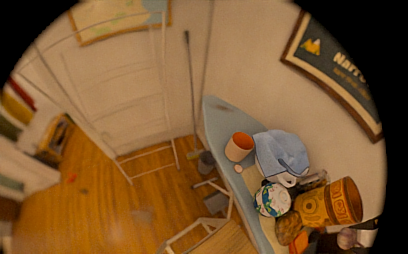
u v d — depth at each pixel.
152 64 0.623
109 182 1.218
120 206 1.096
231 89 0.635
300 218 0.222
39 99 0.923
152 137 1.355
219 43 0.481
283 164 0.247
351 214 0.086
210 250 0.283
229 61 0.512
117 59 0.487
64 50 0.245
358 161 0.127
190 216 1.080
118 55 0.466
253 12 0.179
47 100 1.133
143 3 0.214
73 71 0.392
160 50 0.542
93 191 1.153
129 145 1.304
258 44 0.290
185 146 1.473
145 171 1.297
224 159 0.365
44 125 1.135
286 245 0.213
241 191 0.315
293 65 0.217
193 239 0.976
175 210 1.105
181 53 0.605
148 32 0.399
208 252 0.280
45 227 0.832
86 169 1.290
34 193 1.031
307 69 0.183
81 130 1.685
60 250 0.747
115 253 0.861
